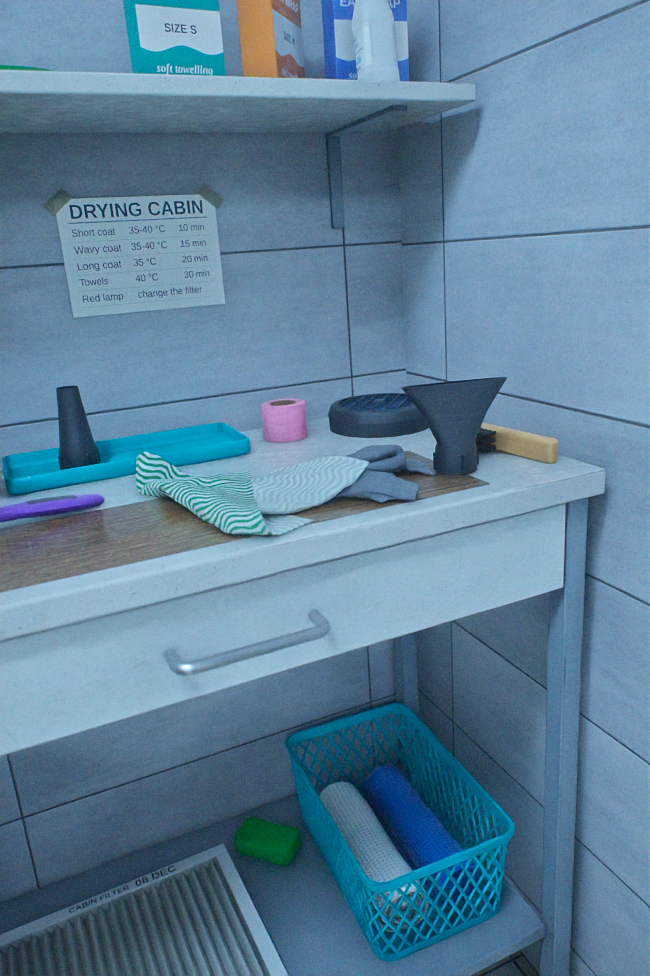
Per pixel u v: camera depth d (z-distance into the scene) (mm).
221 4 966
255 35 875
